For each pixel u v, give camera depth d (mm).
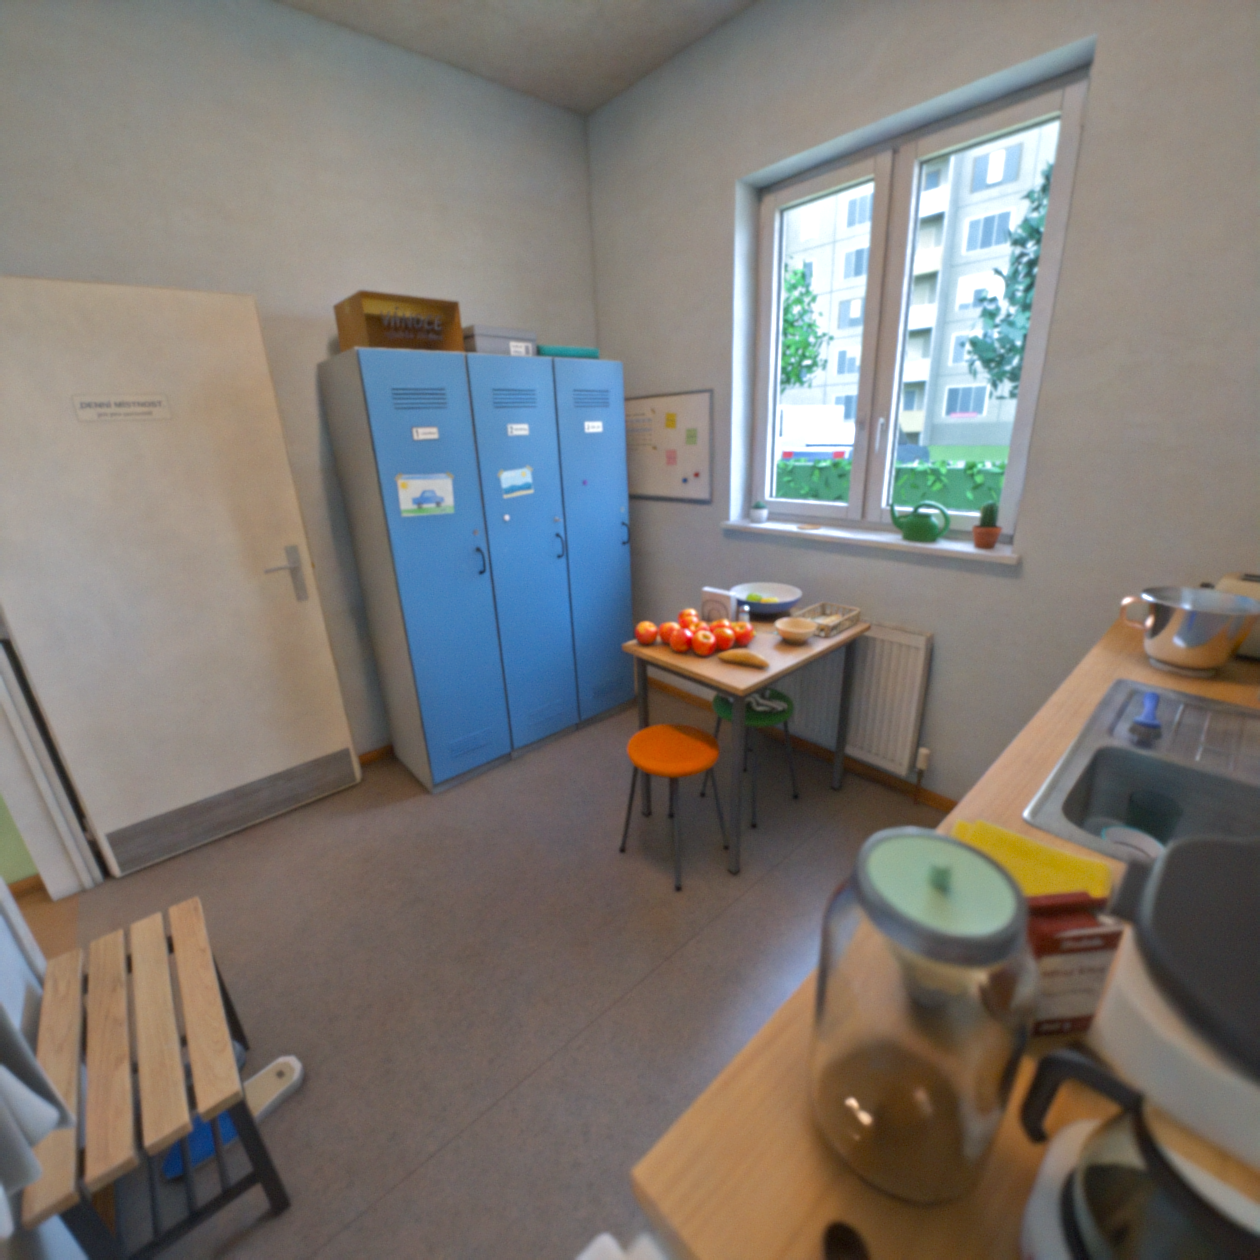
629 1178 1178
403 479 2091
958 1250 414
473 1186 1174
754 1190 455
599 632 2908
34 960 1227
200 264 1966
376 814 2391
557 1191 1161
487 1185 1175
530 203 2700
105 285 1704
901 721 2231
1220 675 1306
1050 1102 401
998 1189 447
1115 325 1554
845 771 2554
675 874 1926
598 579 2824
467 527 2302
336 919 1866
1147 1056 274
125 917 1895
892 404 2187
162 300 1799
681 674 1940
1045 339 1784
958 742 2181
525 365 2310
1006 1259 407
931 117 1840
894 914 383
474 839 2220
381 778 2646
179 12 1779
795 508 2618
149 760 2053
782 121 2087
